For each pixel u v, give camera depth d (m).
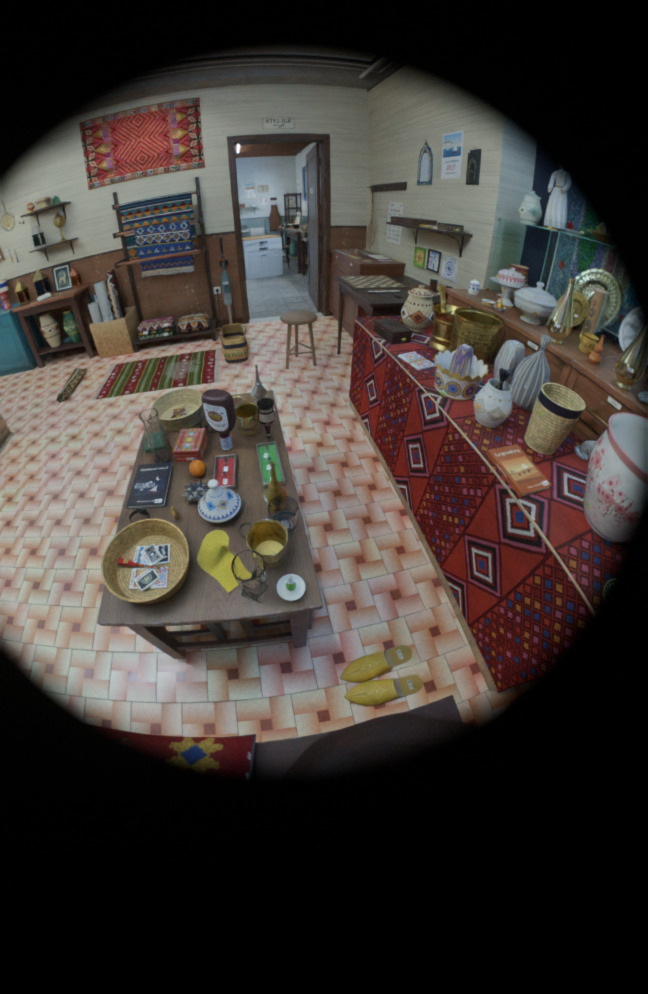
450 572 1.092
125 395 2.557
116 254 3.031
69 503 1.602
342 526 1.468
